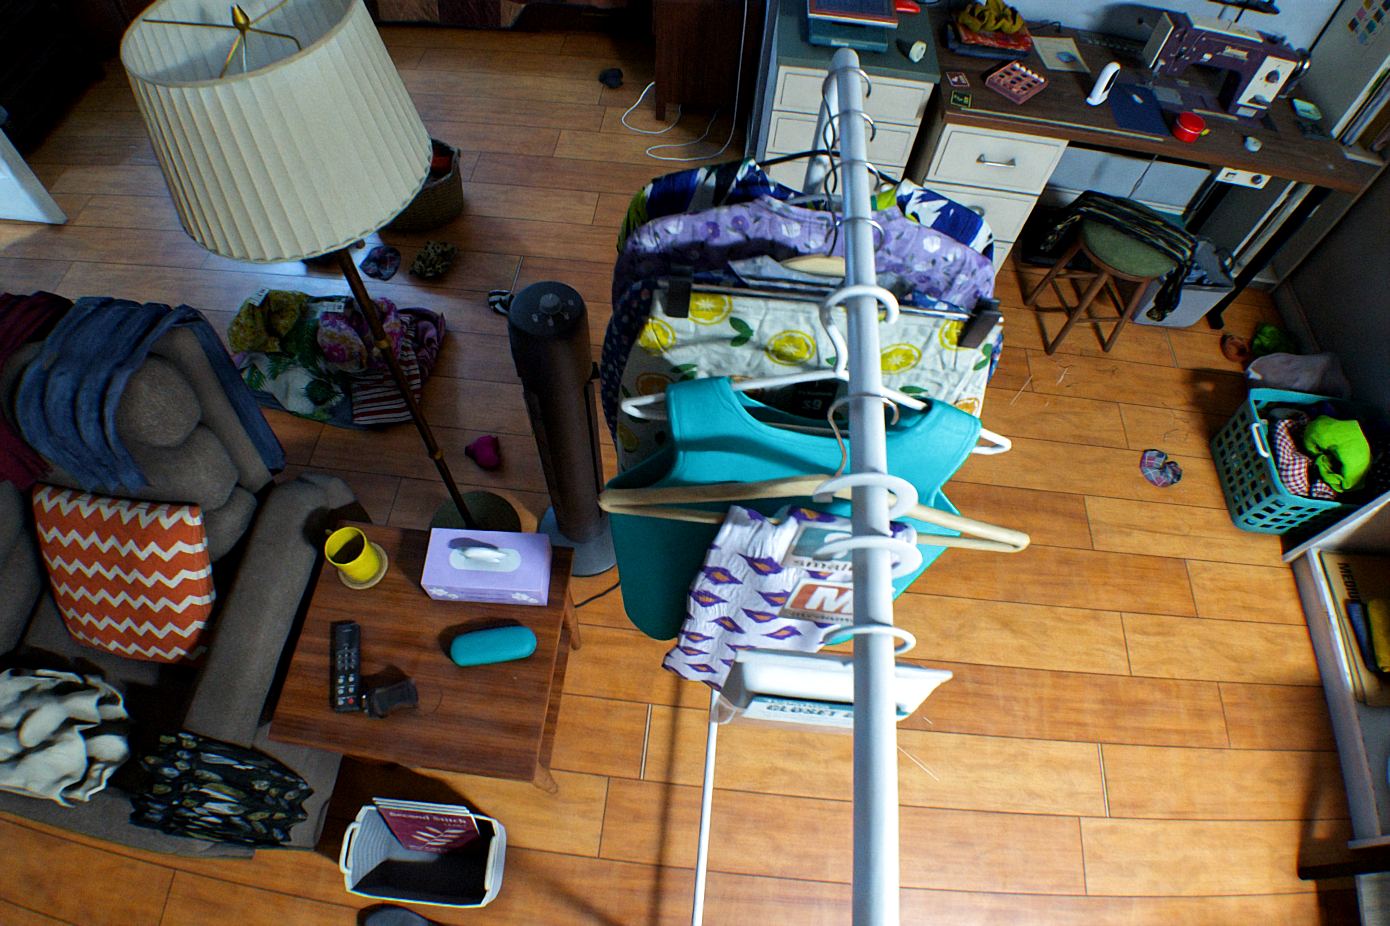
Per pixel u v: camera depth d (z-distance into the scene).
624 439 0.940
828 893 1.678
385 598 1.403
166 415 1.182
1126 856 1.721
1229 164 1.998
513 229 2.767
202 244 0.935
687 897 1.667
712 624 0.950
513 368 2.433
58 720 1.296
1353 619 1.885
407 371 2.291
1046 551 2.153
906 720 1.893
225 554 1.481
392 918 1.574
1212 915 1.641
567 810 1.758
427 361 2.359
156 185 2.872
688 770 1.817
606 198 2.870
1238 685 1.949
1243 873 1.691
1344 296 2.394
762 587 0.780
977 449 0.736
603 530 2.028
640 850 1.718
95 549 1.293
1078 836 1.747
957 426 0.690
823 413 0.848
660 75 2.948
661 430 0.909
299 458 2.234
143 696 1.412
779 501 0.811
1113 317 2.424
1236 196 2.606
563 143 3.039
